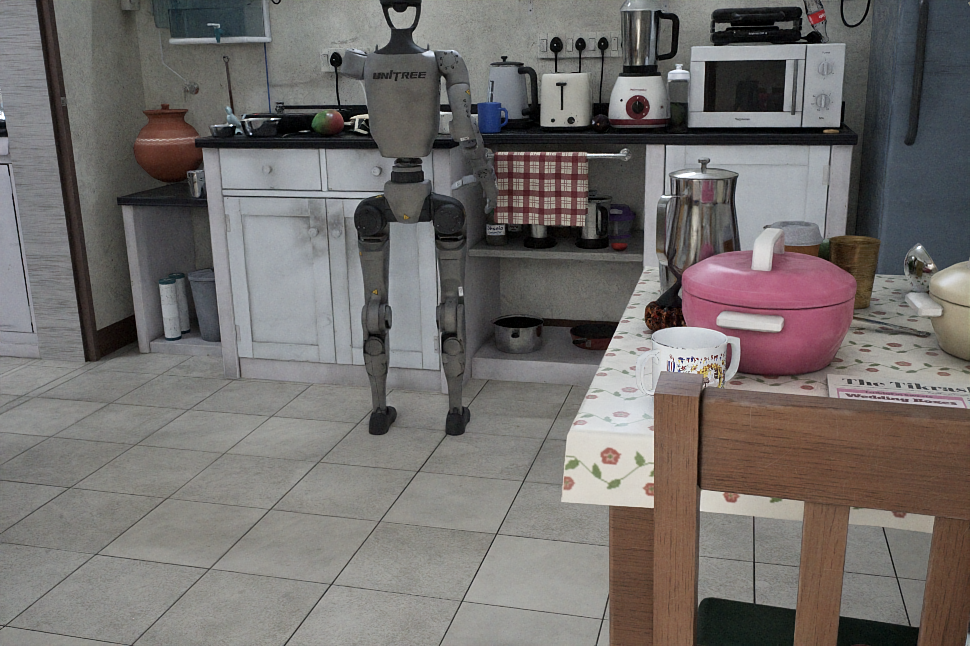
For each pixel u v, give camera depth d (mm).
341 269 3258
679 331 1047
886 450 678
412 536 2329
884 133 2751
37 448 2904
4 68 3465
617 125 3130
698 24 3342
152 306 3809
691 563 756
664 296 1283
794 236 1332
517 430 2957
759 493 721
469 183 2875
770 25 3162
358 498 2533
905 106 2613
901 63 2589
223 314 3419
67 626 1994
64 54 3486
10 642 1943
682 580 765
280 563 2220
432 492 2557
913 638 1139
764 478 715
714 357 982
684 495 734
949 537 696
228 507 2499
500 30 3521
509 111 3324
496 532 2340
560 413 3086
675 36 3097
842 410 678
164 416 3138
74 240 3597
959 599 712
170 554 2271
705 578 2117
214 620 2003
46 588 2138
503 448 2827
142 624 1995
